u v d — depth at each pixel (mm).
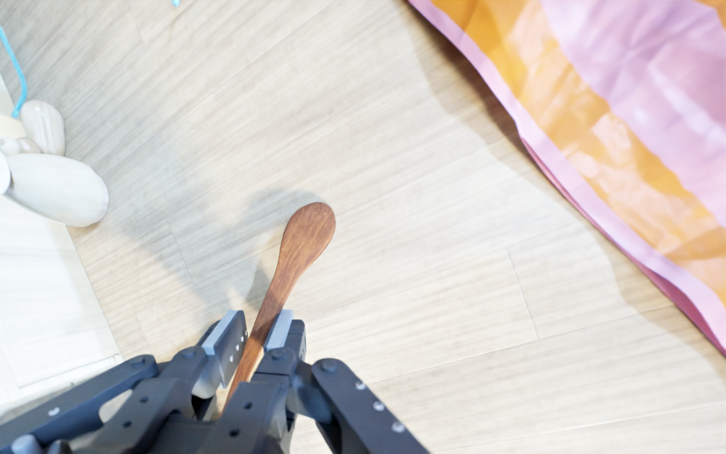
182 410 91
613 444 122
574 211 113
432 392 140
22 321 578
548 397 126
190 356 109
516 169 116
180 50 150
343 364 96
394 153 128
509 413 132
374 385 148
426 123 123
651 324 112
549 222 116
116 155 172
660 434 117
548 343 123
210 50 145
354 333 147
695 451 114
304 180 142
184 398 93
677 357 111
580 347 120
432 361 138
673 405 114
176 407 88
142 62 157
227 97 146
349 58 127
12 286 584
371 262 139
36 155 148
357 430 72
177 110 156
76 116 176
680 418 114
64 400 93
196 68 149
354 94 129
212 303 169
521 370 127
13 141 147
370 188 133
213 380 117
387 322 141
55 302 648
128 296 187
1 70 187
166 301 179
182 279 172
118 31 158
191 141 156
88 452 64
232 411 75
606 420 121
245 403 77
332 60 129
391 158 129
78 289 707
